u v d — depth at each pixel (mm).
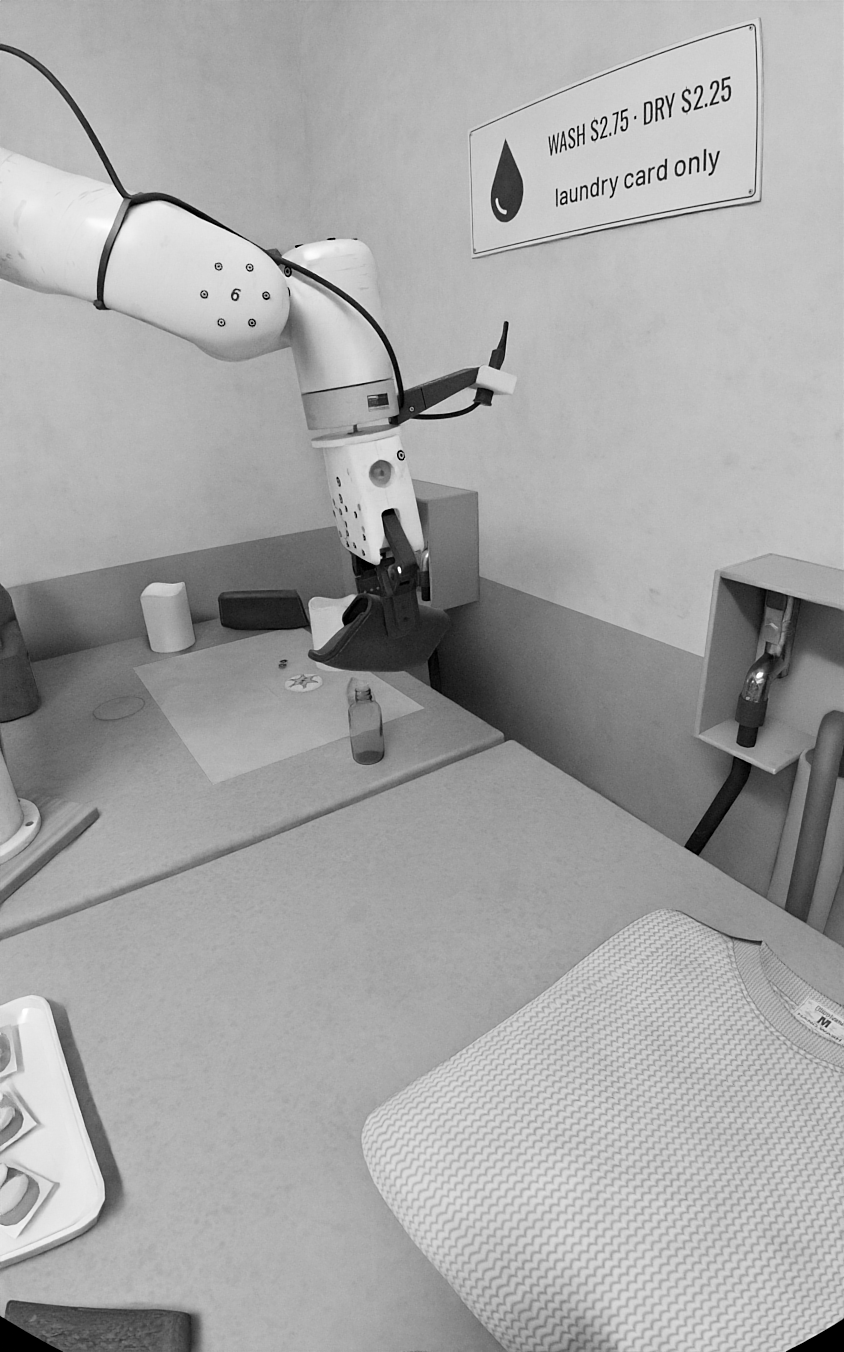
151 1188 366
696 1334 244
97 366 1082
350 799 744
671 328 651
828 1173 317
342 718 903
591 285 718
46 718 942
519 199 764
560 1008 432
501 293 839
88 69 918
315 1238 342
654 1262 280
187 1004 495
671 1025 423
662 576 744
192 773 796
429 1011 485
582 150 670
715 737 636
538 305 792
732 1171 326
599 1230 298
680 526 707
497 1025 471
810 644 609
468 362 929
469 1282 291
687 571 714
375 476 523
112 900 602
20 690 933
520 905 579
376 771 782
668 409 681
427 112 855
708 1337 241
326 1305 308
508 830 673
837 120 461
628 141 622
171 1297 308
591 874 610
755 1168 326
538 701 991
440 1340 290
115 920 578
